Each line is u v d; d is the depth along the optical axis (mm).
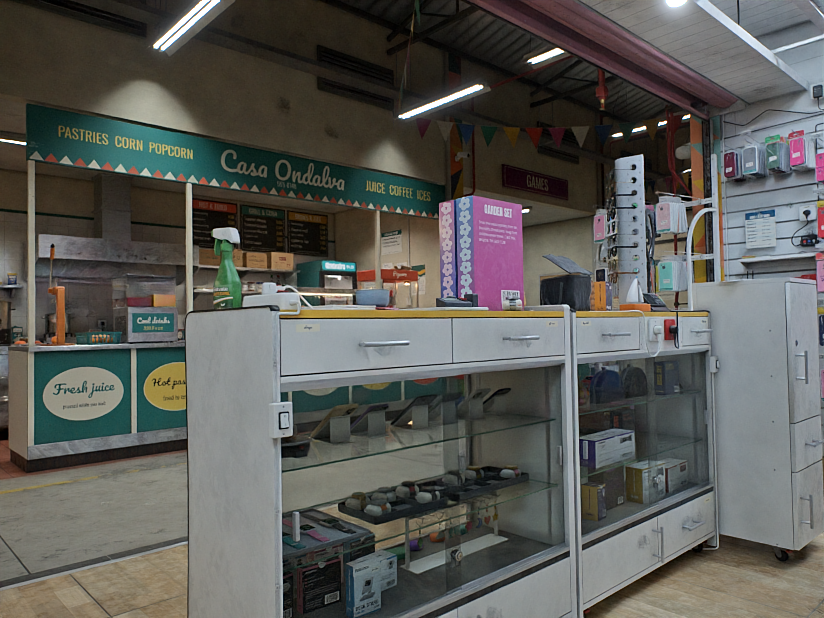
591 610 2214
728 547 2807
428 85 7447
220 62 5666
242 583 1402
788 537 2569
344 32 6626
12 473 4568
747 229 3873
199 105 5519
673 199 3788
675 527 2506
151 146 5224
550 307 2071
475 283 1944
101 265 7144
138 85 5169
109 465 4783
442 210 2054
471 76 7973
